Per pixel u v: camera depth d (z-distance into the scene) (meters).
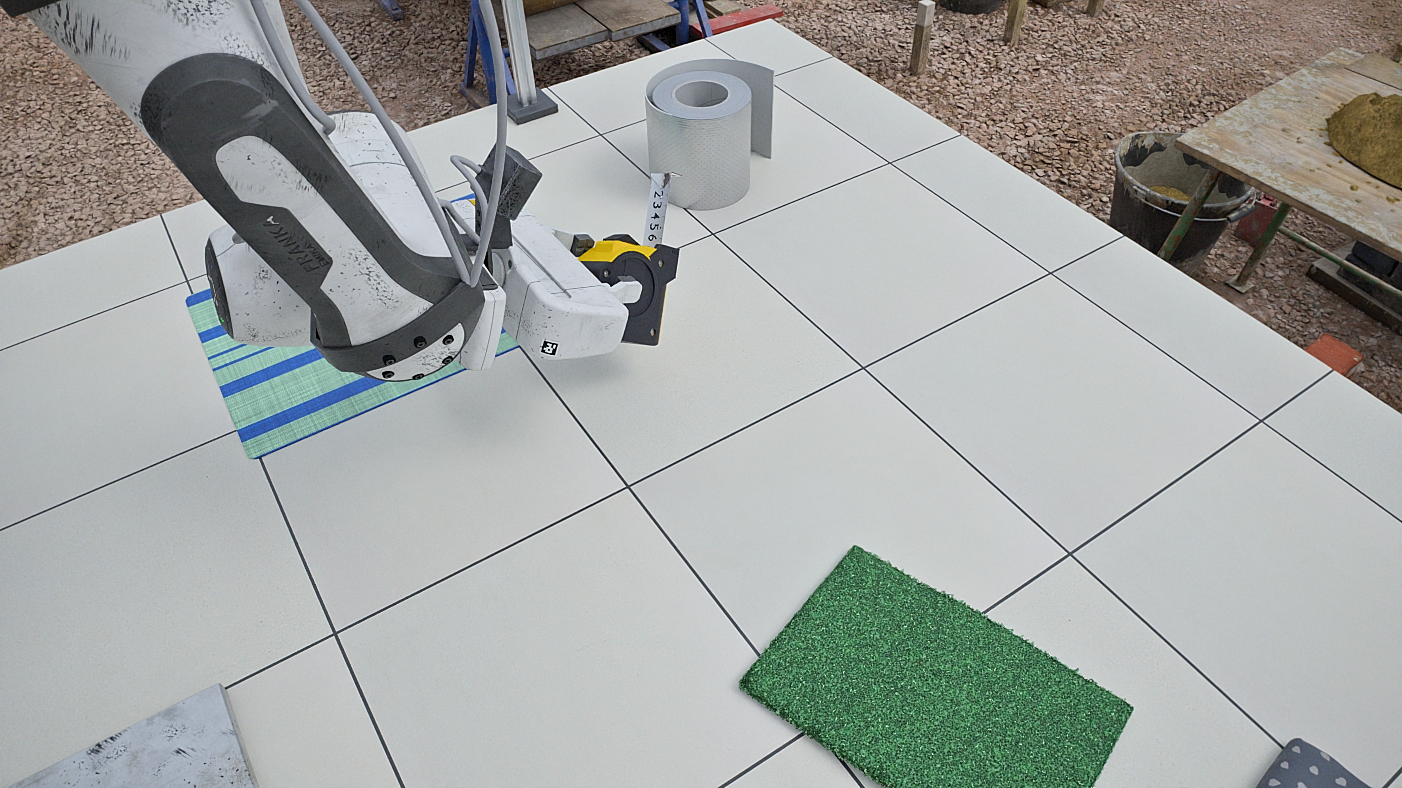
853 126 1.205
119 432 0.857
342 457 0.832
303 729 0.656
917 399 0.870
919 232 1.046
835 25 3.313
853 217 1.067
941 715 0.644
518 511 0.788
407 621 0.716
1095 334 0.927
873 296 0.972
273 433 0.851
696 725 0.656
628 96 1.267
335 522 0.782
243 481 0.814
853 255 1.019
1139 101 2.930
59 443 0.848
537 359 0.915
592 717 0.661
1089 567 0.740
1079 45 3.189
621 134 1.199
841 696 0.658
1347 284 2.232
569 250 0.846
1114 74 3.052
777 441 0.837
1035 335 0.927
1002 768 0.621
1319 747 0.632
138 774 0.618
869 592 0.719
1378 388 2.046
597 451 0.832
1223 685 0.667
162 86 0.394
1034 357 0.906
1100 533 0.762
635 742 0.648
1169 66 3.080
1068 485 0.797
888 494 0.794
